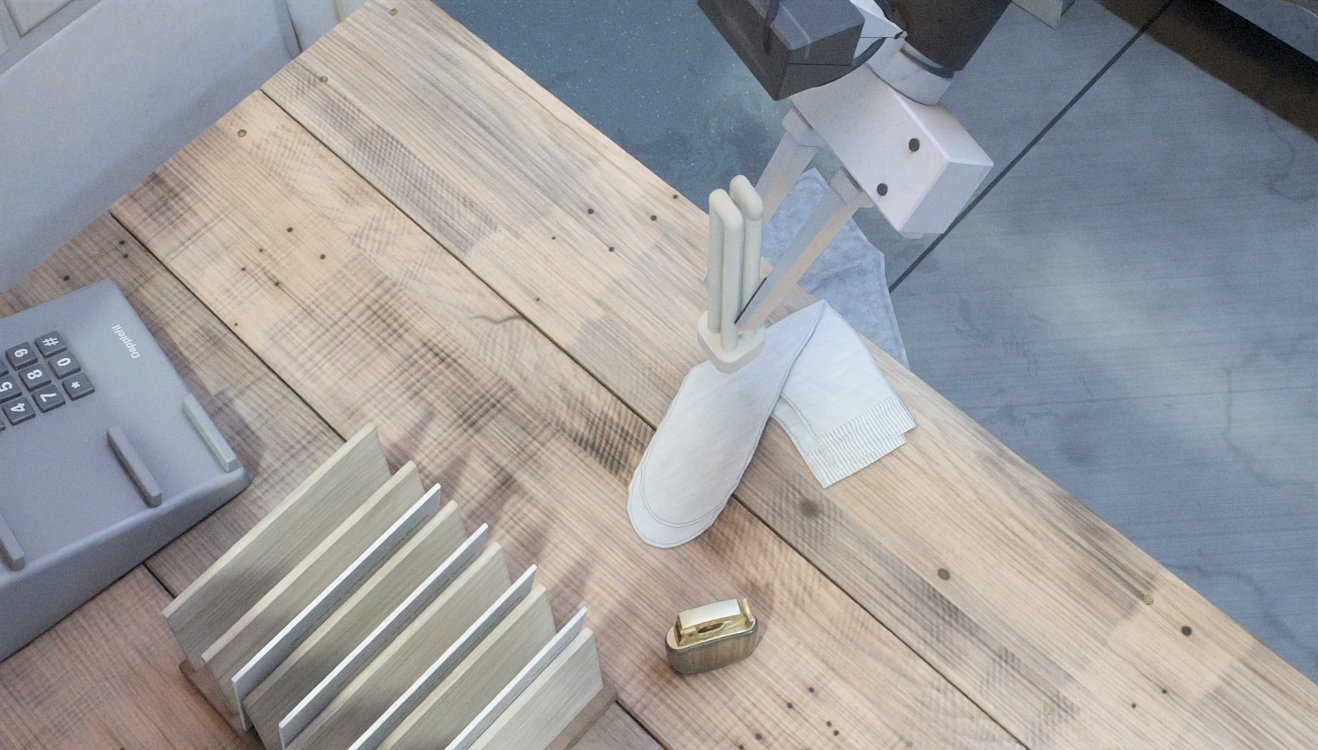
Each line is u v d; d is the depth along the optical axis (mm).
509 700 978
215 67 1386
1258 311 2288
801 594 1096
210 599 1055
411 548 1046
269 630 1047
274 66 1433
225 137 1324
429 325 1221
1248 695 1044
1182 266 2332
